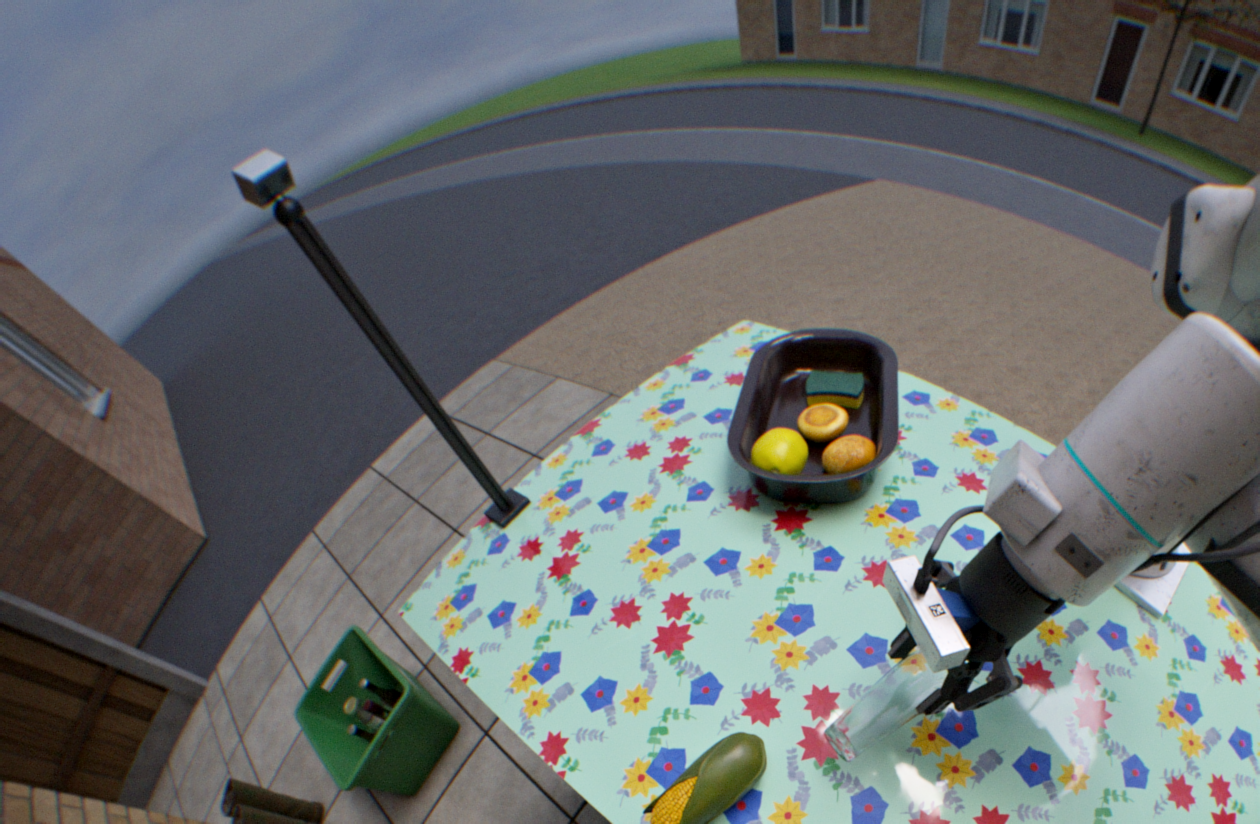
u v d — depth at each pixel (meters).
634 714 0.526
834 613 0.548
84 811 0.551
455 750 1.276
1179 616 0.558
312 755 1.277
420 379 0.340
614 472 0.596
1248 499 0.230
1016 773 0.516
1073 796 0.512
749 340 0.660
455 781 1.259
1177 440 0.188
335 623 1.378
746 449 0.536
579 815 1.243
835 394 0.594
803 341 0.579
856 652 0.539
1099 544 0.255
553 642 0.543
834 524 0.573
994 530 0.575
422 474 1.515
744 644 0.541
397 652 1.344
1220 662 0.547
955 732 0.523
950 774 0.515
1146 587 0.549
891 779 0.514
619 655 0.539
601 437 0.613
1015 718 0.527
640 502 0.583
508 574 0.565
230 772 1.268
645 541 0.570
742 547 0.566
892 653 0.458
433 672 1.326
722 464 0.595
